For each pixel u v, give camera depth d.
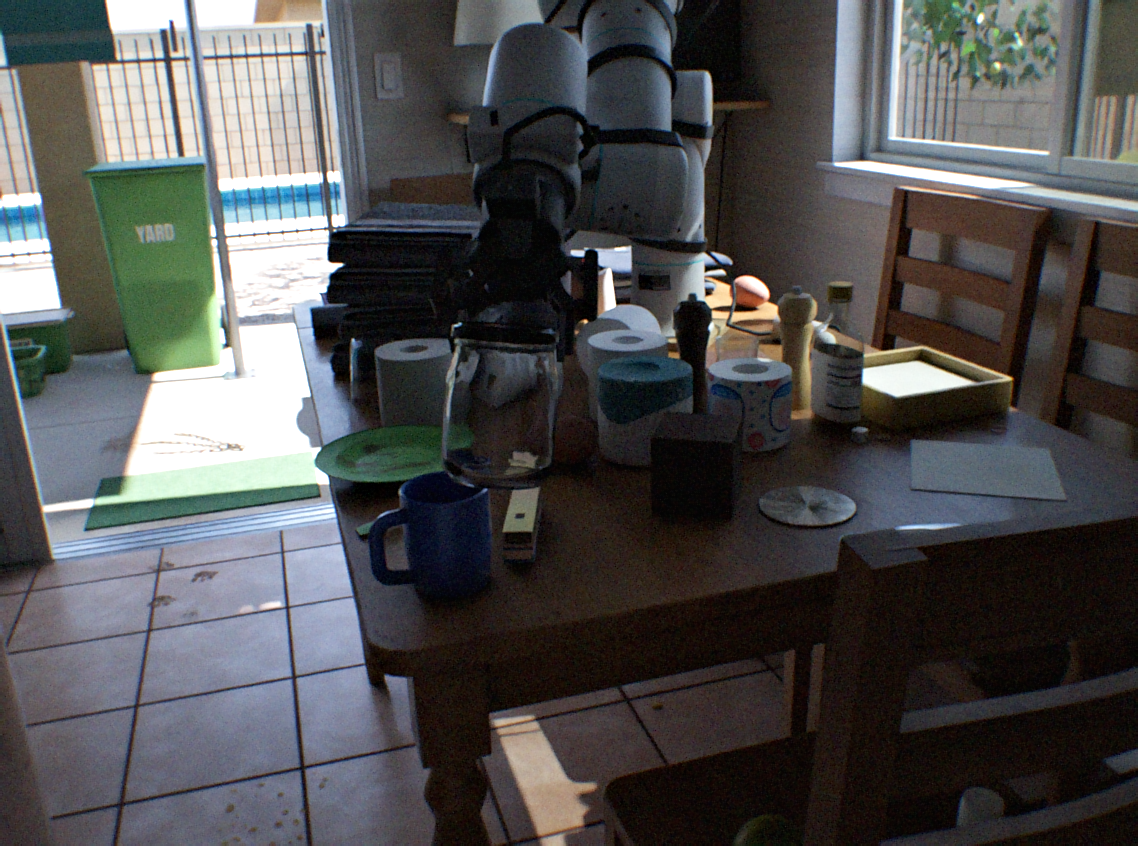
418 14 2.616
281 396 4.134
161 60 7.139
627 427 1.207
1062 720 0.644
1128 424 1.689
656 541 1.036
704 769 1.153
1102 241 1.599
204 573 2.667
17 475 2.679
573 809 1.767
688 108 1.623
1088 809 0.707
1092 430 1.769
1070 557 0.586
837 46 2.380
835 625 0.592
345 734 1.992
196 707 2.094
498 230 0.879
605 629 0.904
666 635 0.997
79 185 4.709
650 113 1.078
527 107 0.896
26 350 4.404
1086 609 0.600
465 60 2.683
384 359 1.355
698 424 1.106
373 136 2.672
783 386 1.249
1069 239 1.748
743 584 0.944
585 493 1.159
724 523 1.070
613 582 0.957
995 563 0.577
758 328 1.838
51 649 2.328
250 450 3.545
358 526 1.097
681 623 0.926
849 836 0.628
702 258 1.742
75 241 4.774
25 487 2.694
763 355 1.588
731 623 1.016
